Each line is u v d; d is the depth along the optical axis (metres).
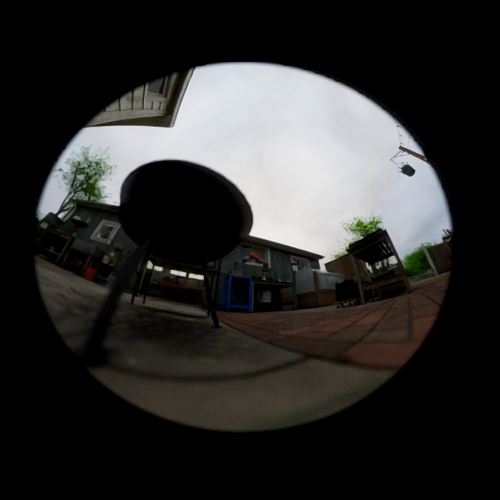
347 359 0.092
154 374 0.066
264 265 2.965
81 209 1.894
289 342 0.248
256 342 0.265
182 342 0.203
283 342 0.254
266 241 3.868
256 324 0.626
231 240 0.432
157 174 0.242
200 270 0.892
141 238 0.348
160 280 5.246
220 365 0.124
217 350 0.190
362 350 0.100
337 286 1.358
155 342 0.160
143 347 0.121
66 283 0.263
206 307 2.443
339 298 1.247
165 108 0.736
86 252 1.389
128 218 0.287
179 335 0.252
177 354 0.136
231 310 2.431
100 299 0.333
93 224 2.022
